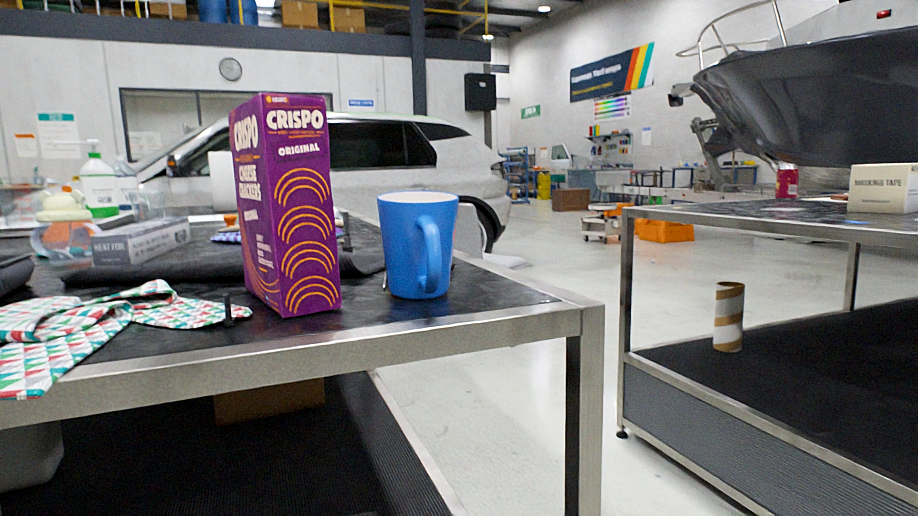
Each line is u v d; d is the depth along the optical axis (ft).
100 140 22.710
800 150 16.724
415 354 1.536
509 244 21.821
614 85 43.151
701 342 6.205
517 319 1.648
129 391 1.271
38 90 21.673
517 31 56.375
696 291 13.015
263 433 4.299
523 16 50.266
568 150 50.260
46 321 1.626
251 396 4.506
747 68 17.732
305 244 1.669
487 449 5.943
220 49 23.898
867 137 14.494
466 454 5.850
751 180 32.199
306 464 3.828
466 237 8.920
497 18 52.022
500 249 20.540
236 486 3.580
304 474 3.696
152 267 2.266
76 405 1.234
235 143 1.903
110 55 22.407
